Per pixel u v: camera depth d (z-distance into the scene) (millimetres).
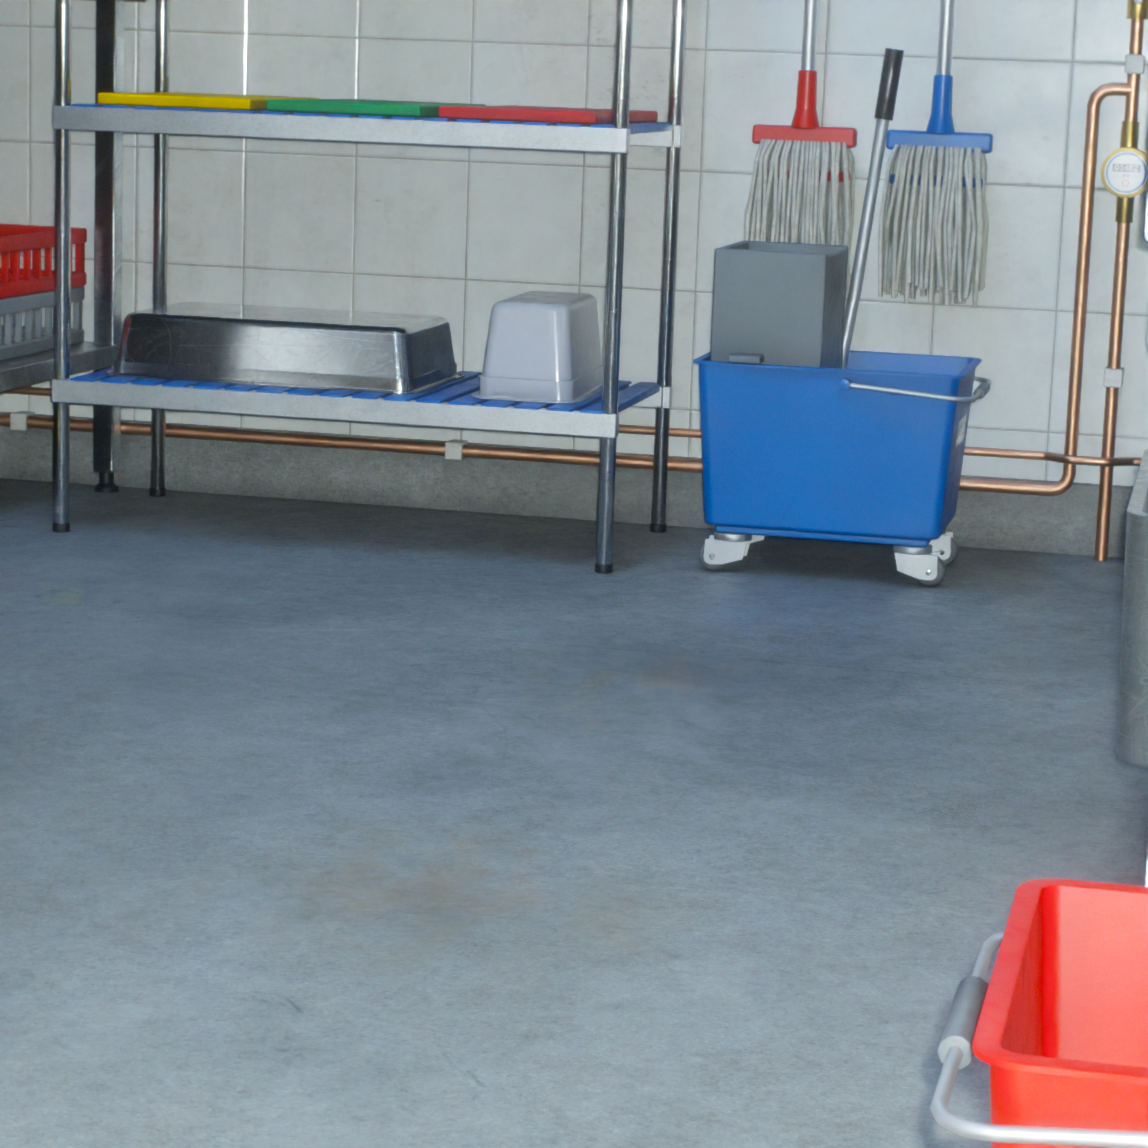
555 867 2784
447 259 4909
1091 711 3562
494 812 2980
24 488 5050
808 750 3303
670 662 3766
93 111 4476
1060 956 1590
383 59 4878
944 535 4570
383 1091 2163
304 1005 2353
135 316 4612
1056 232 4668
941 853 2884
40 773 3073
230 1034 2277
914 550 4372
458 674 3645
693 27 4749
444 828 2911
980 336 4723
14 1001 2337
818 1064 2257
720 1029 2331
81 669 3595
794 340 4369
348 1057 2234
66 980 2394
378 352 4521
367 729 3329
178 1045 2248
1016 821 3020
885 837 2937
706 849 2868
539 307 4458
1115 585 4466
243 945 2506
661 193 4806
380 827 2906
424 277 4923
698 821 2974
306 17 4896
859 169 4724
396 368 4516
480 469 4950
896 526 4368
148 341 4605
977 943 2588
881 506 4366
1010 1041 1377
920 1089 2209
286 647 3774
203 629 3872
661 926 2605
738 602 4209
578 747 3278
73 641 3763
